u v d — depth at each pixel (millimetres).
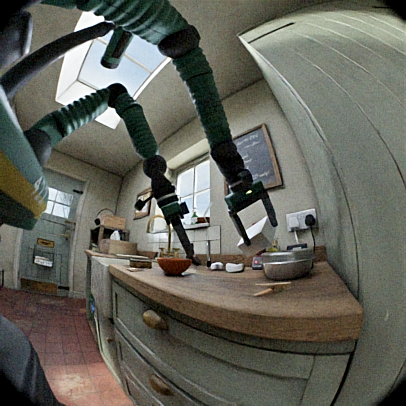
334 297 118
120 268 437
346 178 142
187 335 204
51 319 684
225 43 730
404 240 69
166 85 1102
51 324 613
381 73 86
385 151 102
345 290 125
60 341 479
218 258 807
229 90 1168
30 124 1015
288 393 69
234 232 814
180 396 143
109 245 1143
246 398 93
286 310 124
